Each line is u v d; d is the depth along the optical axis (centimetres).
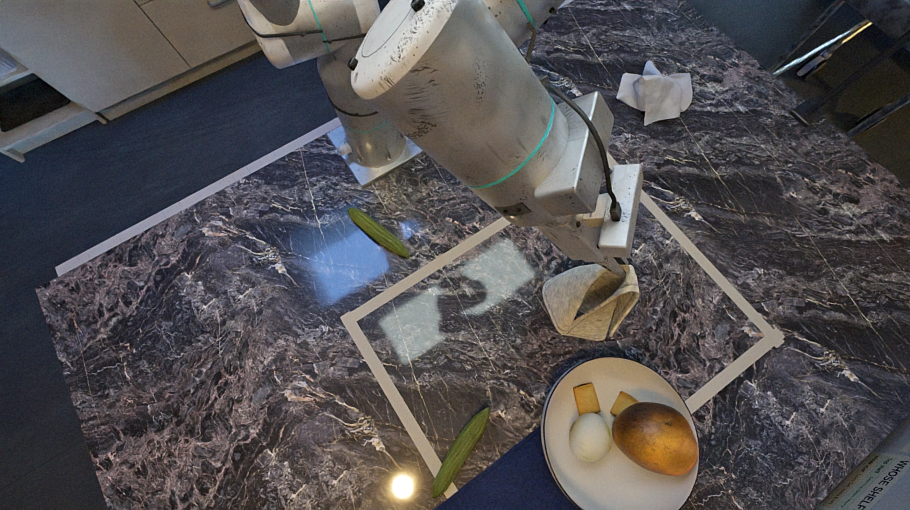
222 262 88.0
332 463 74.6
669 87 93.4
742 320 83.1
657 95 93.3
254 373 80.1
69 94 166.7
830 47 184.2
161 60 176.2
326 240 89.6
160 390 79.1
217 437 76.2
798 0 214.2
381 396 78.5
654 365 80.2
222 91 195.8
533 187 29.3
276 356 81.2
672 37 109.0
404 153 95.6
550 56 107.0
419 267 87.3
